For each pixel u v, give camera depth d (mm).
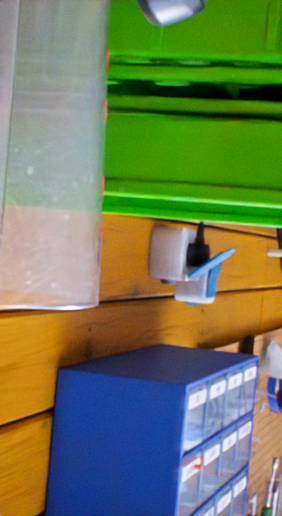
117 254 1427
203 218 804
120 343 1477
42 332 1197
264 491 2626
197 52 457
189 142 458
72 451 1241
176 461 1200
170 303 1710
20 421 1179
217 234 1982
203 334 1950
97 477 1231
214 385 1333
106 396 1228
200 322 1919
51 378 1237
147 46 465
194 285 1710
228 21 452
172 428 1202
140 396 1214
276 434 2725
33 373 1183
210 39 455
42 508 1248
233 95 483
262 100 455
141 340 1573
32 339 1171
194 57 459
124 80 487
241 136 450
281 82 451
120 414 1222
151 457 1209
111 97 477
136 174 466
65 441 1244
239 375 1481
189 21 458
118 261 1434
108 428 1227
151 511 1209
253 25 449
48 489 1250
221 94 491
